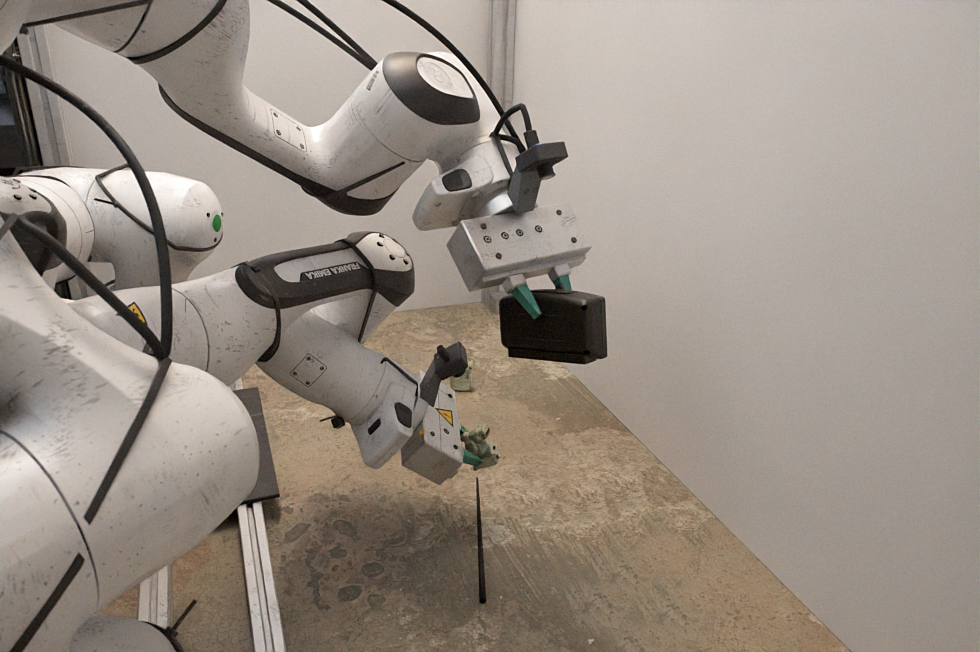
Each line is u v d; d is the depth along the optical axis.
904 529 0.705
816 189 0.756
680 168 0.967
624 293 1.140
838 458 0.773
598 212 1.184
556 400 1.257
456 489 1.027
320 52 1.326
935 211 0.635
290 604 0.827
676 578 0.882
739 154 0.858
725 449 0.951
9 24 0.433
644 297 1.088
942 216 0.629
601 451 1.122
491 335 1.485
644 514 0.989
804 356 0.801
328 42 1.324
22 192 0.555
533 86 1.351
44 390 0.367
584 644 0.788
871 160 0.689
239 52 0.585
